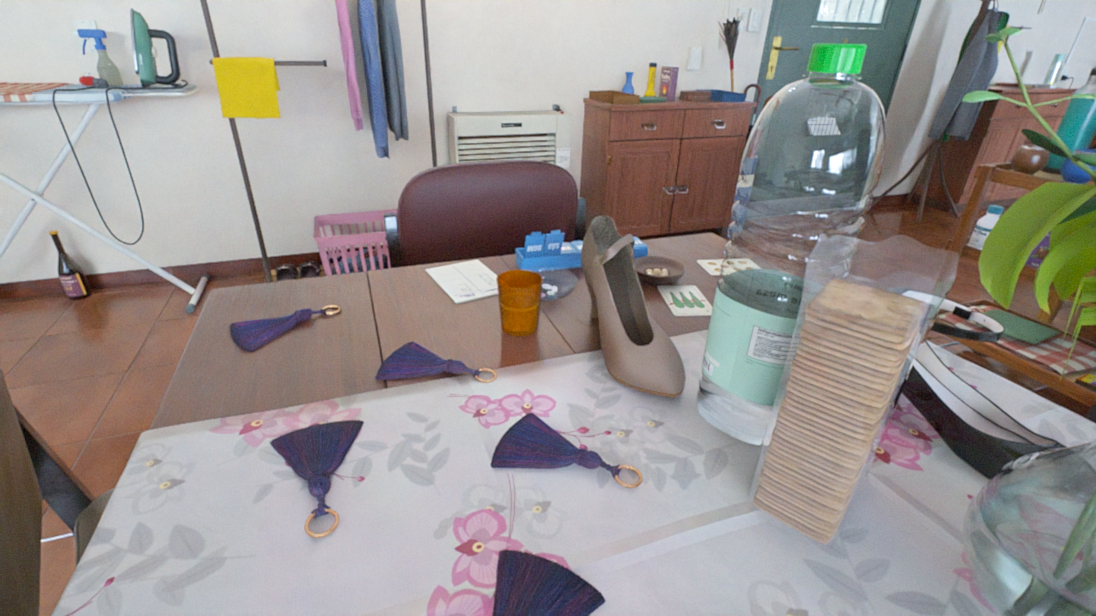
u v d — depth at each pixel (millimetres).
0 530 484
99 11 2032
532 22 2592
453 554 379
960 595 360
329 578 360
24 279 2329
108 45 2084
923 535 403
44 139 2143
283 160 2478
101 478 1419
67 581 1154
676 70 2736
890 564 380
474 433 495
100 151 2223
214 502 414
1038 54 3908
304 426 497
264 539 386
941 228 3542
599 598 348
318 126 2466
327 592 351
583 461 452
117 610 335
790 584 364
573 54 2729
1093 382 1504
